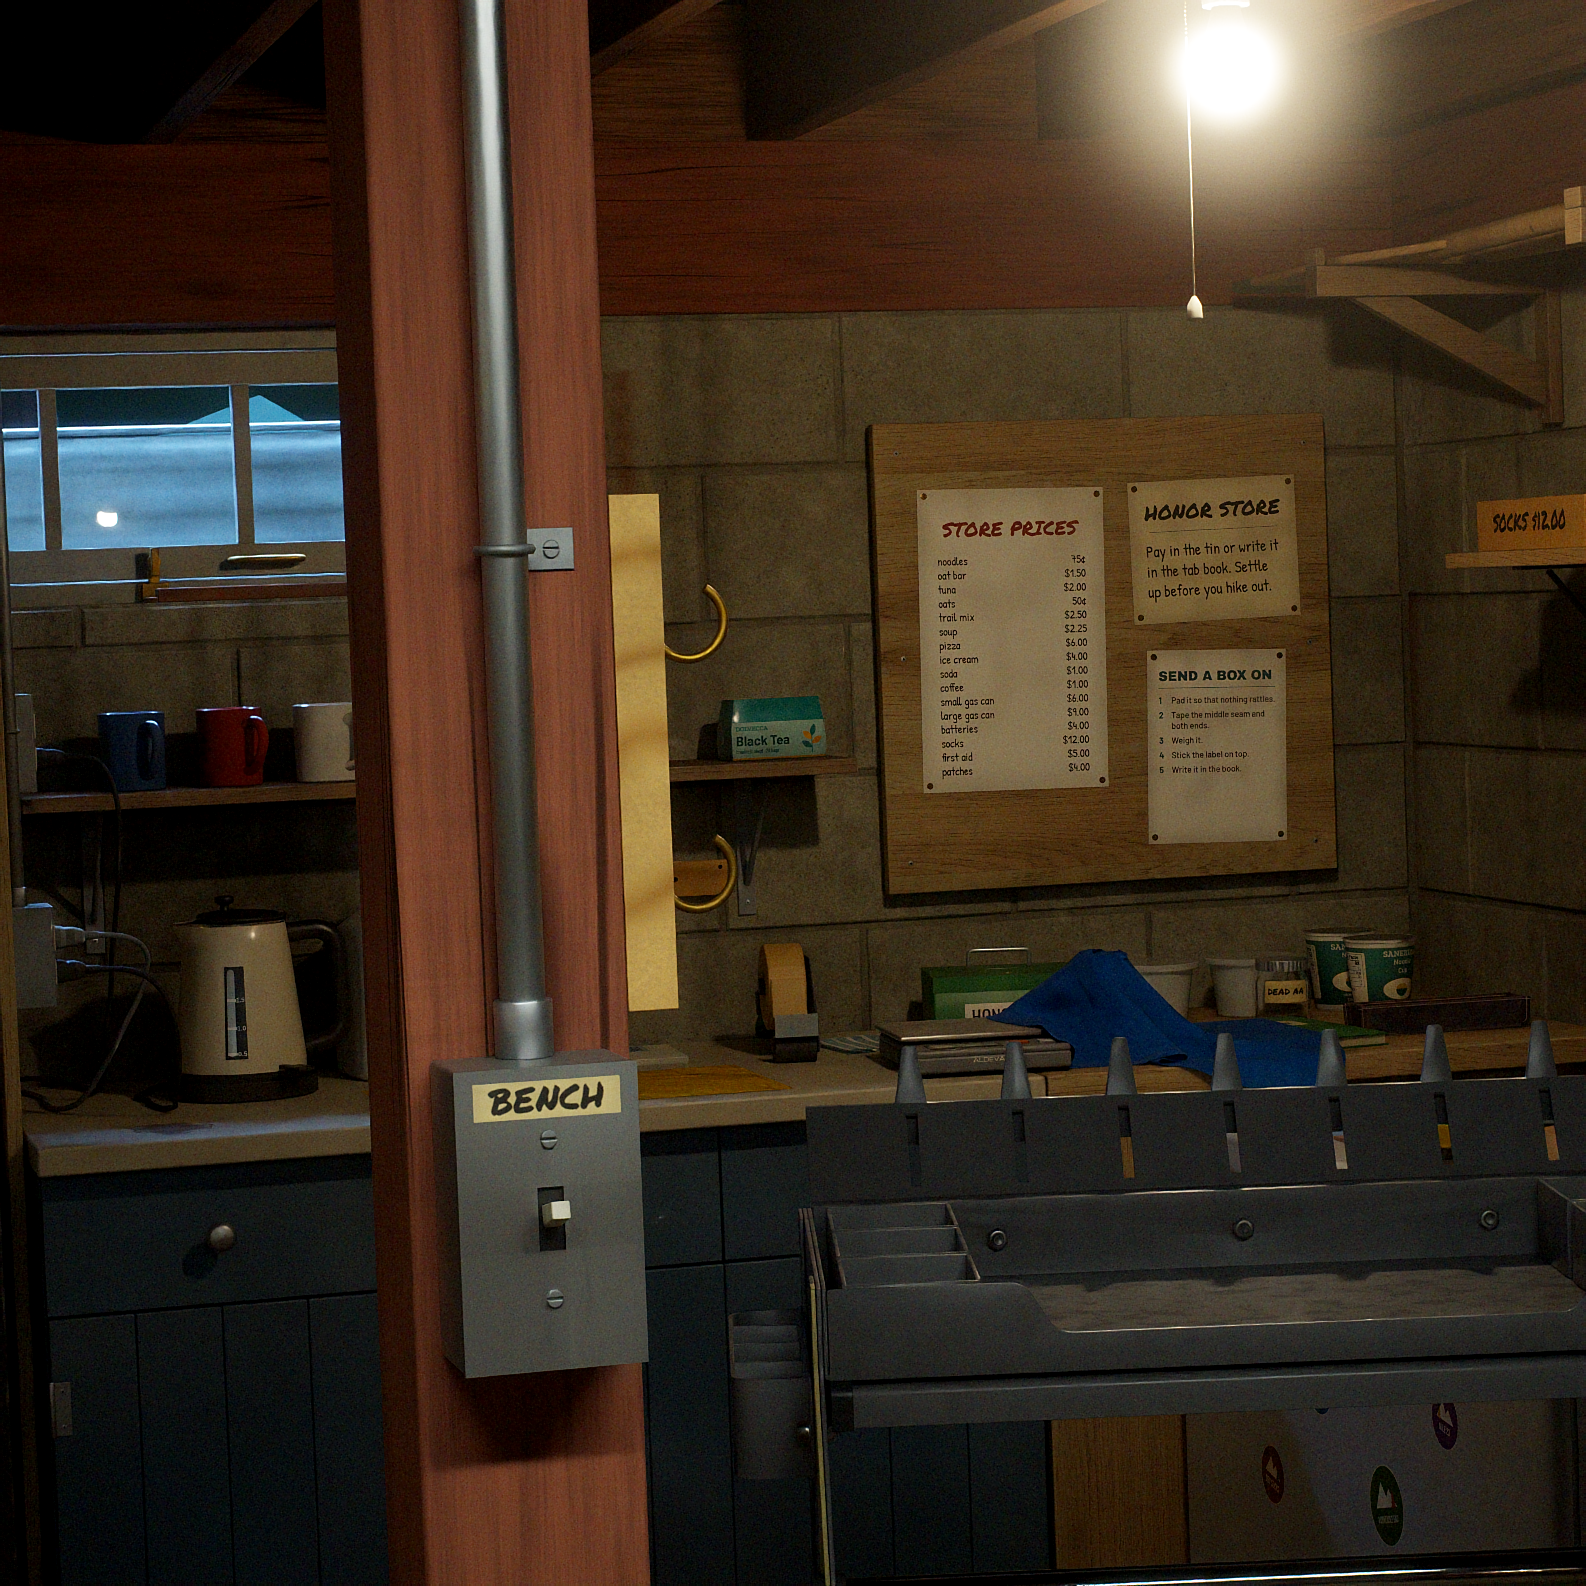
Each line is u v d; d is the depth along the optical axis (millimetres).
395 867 1513
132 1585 4458
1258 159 5387
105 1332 4440
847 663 5262
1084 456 5294
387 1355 1584
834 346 5241
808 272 5219
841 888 5264
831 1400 2563
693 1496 4634
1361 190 5430
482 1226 1475
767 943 5239
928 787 5248
